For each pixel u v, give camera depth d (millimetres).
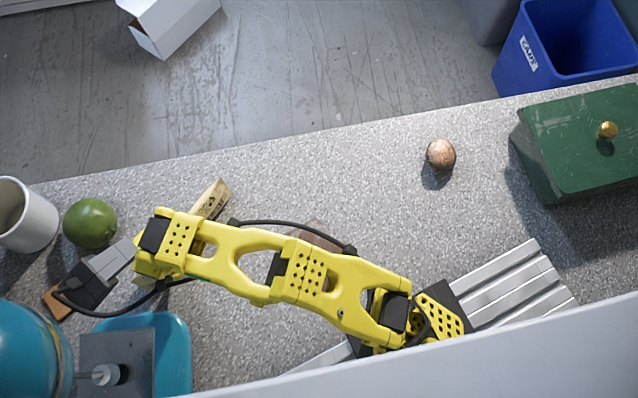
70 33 1958
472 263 672
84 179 731
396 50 1911
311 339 629
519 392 156
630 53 1459
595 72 1399
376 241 686
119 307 647
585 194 688
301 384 158
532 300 618
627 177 646
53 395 318
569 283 658
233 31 1959
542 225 695
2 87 1843
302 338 629
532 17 1602
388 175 730
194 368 613
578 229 692
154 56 1904
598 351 161
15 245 634
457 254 677
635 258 672
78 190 723
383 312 485
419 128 766
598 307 168
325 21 1980
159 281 510
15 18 1995
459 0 2017
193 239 504
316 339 629
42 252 680
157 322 619
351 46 1922
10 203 688
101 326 616
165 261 473
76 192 721
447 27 1961
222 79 1854
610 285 656
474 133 762
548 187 672
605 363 159
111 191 722
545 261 634
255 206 710
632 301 169
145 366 537
